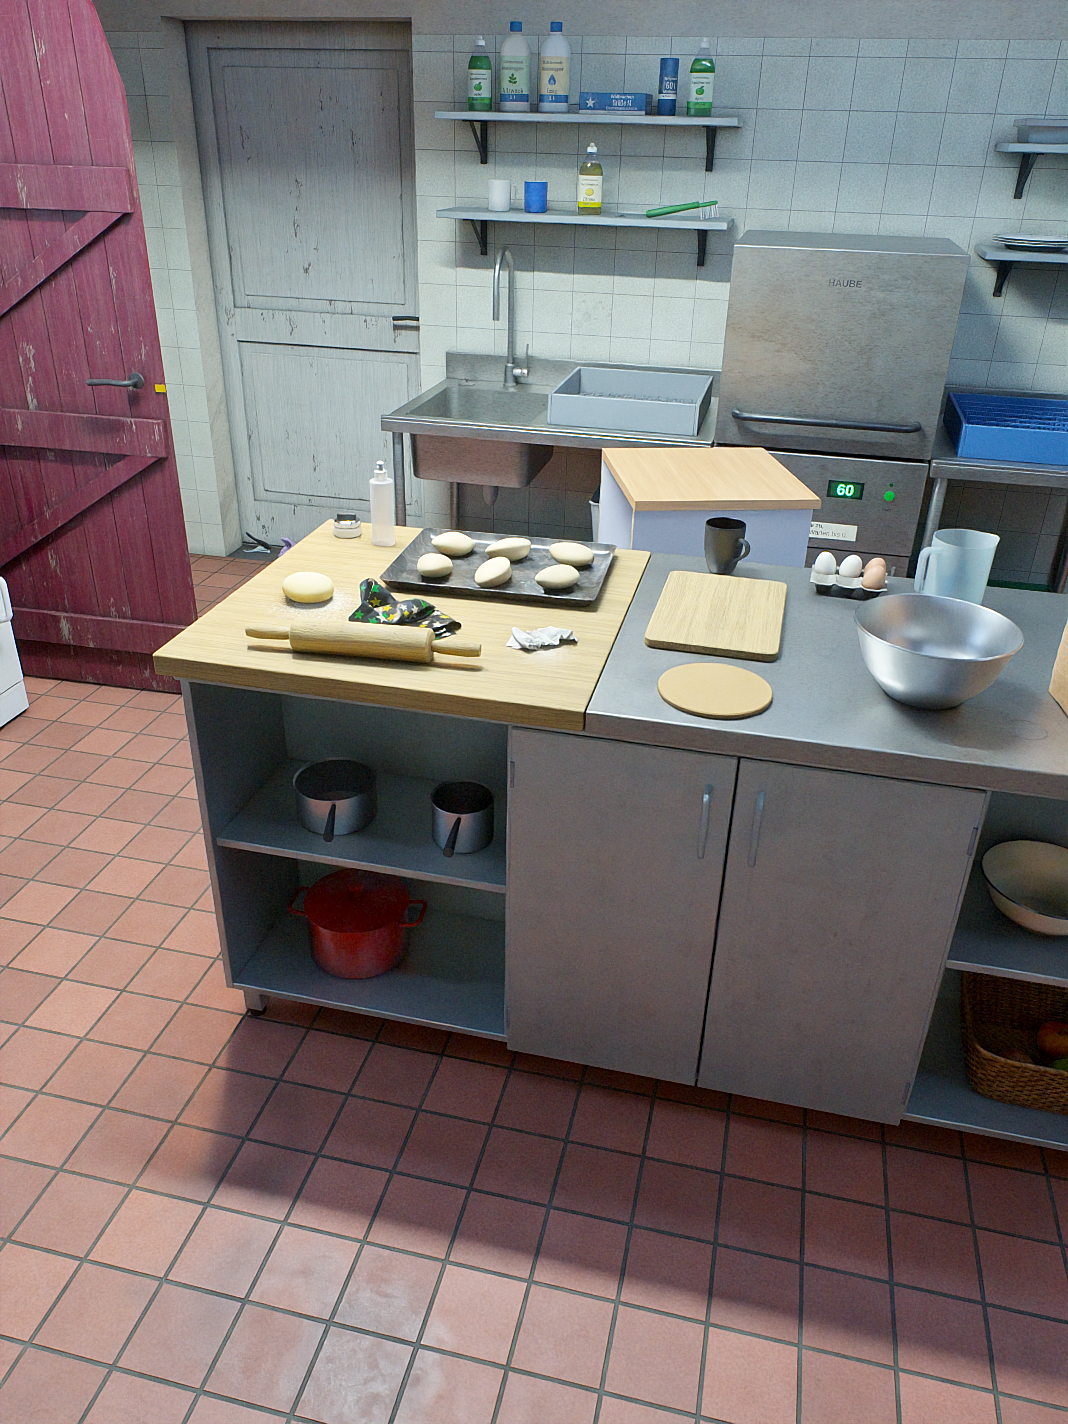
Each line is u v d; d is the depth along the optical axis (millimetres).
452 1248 1874
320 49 3966
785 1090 2023
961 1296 1818
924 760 1626
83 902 2679
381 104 3998
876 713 1740
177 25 3969
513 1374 1686
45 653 3688
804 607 2127
